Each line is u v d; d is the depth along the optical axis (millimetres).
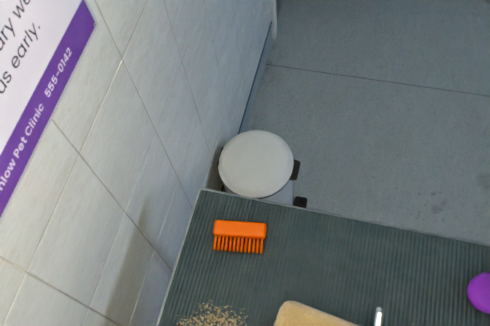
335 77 2198
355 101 2131
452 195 1894
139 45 953
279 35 2340
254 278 989
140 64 973
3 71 578
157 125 1120
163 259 1334
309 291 967
